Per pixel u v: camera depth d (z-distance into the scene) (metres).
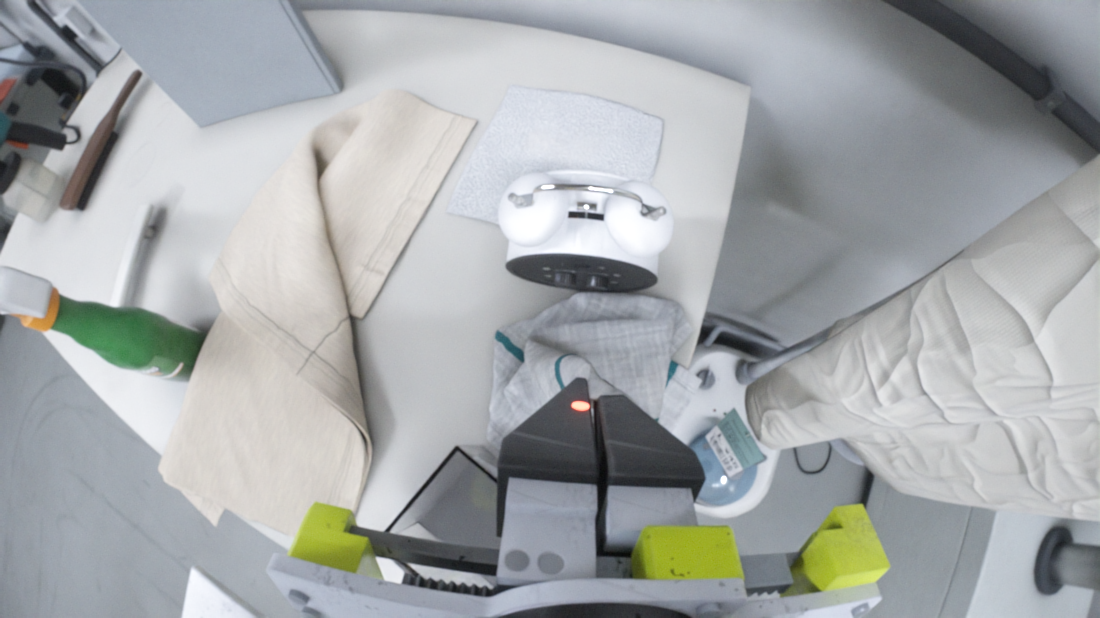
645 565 0.089
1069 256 0.068
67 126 0.470
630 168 0.371
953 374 0.131
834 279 0.694
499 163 0.378
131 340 0.254
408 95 0.385
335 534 0.107
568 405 0.147
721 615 0.083
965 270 0.114
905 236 0.503
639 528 0.102
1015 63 0.193
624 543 0.105
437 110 0.395
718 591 0.082
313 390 0.331
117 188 0.420
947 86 0.278
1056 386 0.089
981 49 0.204
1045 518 0.497
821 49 0.328
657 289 0.344
